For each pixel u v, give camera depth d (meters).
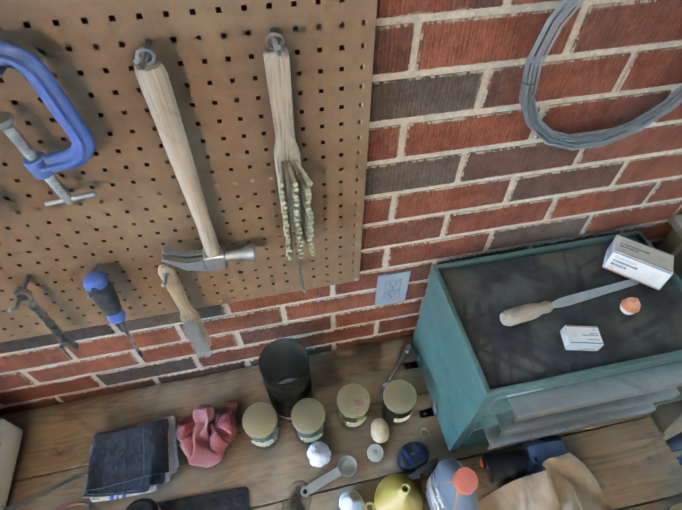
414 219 0.811
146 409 1.044
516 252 0.916
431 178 0.733
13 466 0.950
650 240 1.051
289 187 0.627
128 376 1.025
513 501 0.921
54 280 0.704
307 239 0.653
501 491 0.935
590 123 0.713
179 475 0.958
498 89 0.625
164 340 0.942
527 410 0.758
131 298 0.778
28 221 0.606
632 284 0.875
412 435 1.011
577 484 0.916
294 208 0.596
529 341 0.803
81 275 0.708
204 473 0.960
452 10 0.526
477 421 0.846
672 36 0.619
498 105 0.646
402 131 0.650
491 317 0.833
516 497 0.921
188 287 0.787
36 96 0.482
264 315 0.947
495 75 0.606
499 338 0.806
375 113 0.613
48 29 0.436
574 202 0.867
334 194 0.686
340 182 0.698
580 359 0.782
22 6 0.417
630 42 0.612
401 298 1.005
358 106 0.574
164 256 0.657
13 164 0.537
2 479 0.912
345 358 1.125
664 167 0.842
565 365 0.775
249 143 0.583
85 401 1.056
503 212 0.844
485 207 0.827
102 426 1.020
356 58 0.523
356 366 1.112
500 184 0.781
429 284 0.934
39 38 0.440
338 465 0.953
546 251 0.930
